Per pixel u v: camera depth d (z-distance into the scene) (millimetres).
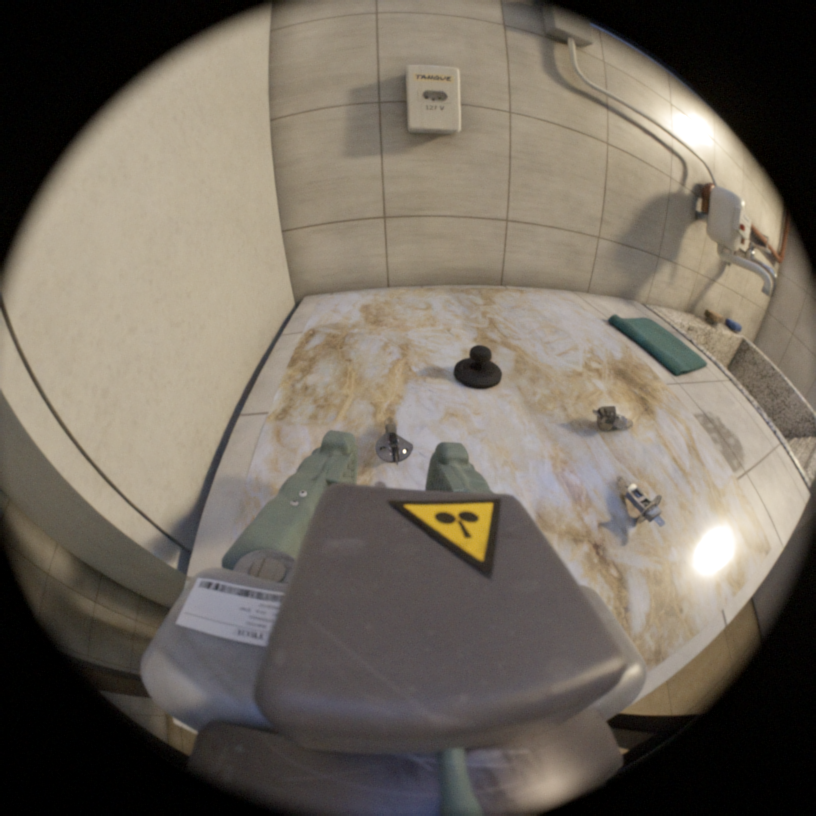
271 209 321
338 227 384
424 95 230
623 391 241
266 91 195
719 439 180
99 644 253
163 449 147
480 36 150
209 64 73
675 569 107
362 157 311
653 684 58
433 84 212
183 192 136
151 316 134
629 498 147
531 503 162
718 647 337
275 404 239
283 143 274
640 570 115
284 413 230
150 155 83
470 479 126
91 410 85
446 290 438
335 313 381
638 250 405
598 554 130
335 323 355
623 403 228
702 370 279
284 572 56
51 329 53
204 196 165
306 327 353
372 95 238
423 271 447
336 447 131
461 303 395
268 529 74
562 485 170
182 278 163
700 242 358
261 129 226
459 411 227
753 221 247
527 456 190
